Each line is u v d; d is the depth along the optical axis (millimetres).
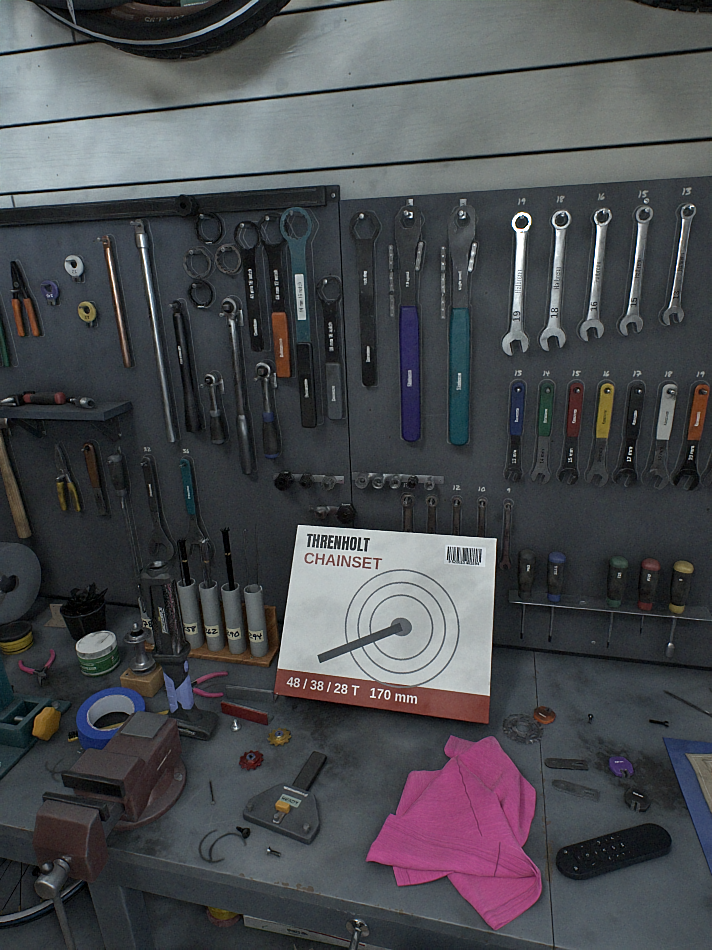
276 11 820
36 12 1071
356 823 911
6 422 1345
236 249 1099
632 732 1059
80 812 818
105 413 1202
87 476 1383
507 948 764
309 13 972
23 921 1245
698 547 1106
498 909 780
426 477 1184
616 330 1011
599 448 1070
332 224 1060
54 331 1270
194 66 1041
